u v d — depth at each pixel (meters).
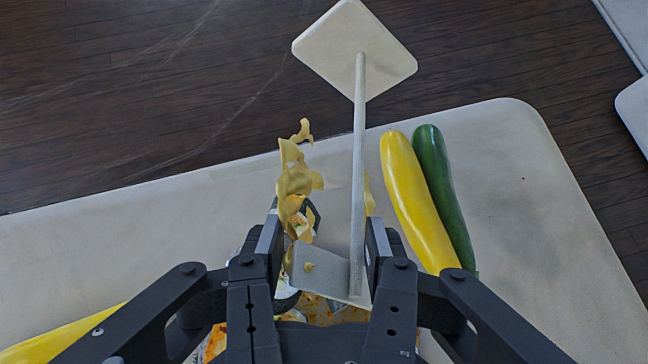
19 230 0.470
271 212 0.436
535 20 1.567
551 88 1.451
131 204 0.485
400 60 0.249
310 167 0.509
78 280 0.451
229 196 0.492
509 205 0.496
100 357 0.091
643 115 1.314
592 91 1.450
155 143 1.331
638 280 1.201
